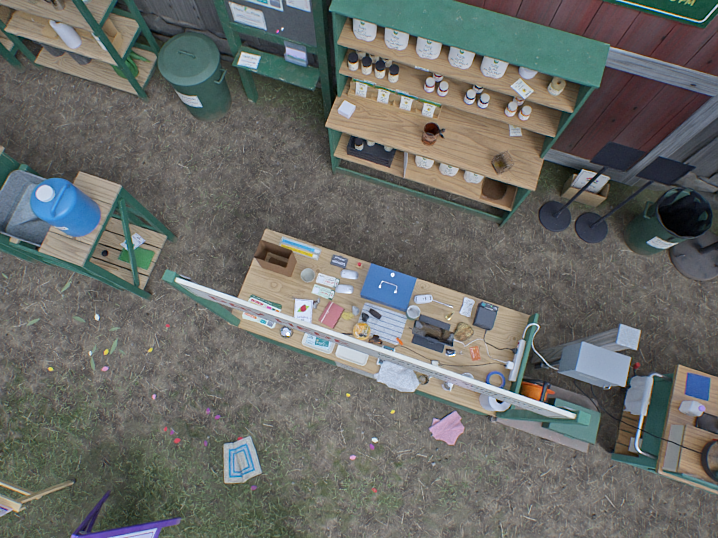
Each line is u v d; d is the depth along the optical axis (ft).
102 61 13.507
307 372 13.173
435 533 12.248
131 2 12.961
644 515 12.324
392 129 11.846
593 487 12.480
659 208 13.358
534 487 12.486
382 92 11.715
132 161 14.623
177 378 13.150
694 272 13.607
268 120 14.920
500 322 10.489
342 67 11.118
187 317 13.531
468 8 9.294
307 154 14.653
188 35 13.212
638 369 13.145
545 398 10.783
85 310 13.588
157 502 12.439
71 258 10.256
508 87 9.941
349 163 14.580
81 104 15.072
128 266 13.118
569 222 14.069
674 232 13.329
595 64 9.002
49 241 10.345
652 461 10.350
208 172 14.531
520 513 12.346
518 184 11.503
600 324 13.441
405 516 12.341
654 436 9.794
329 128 11.942
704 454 9.230
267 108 15.014
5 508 10.533
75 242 10.337
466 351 10.349
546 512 12.349
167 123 14.910
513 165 11.616
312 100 15.072
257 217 14.199
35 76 15.294
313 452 12.702
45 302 13.644
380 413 12.921
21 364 13.253
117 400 13.024
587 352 9.435
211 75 13.036
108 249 13.230
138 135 14.820
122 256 13.060
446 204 14.100
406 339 10.413
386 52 10.141
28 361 13.270
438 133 11.817
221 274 13.810
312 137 14.782
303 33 11.483
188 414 12.934
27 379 13.160
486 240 14.010
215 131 14.841
